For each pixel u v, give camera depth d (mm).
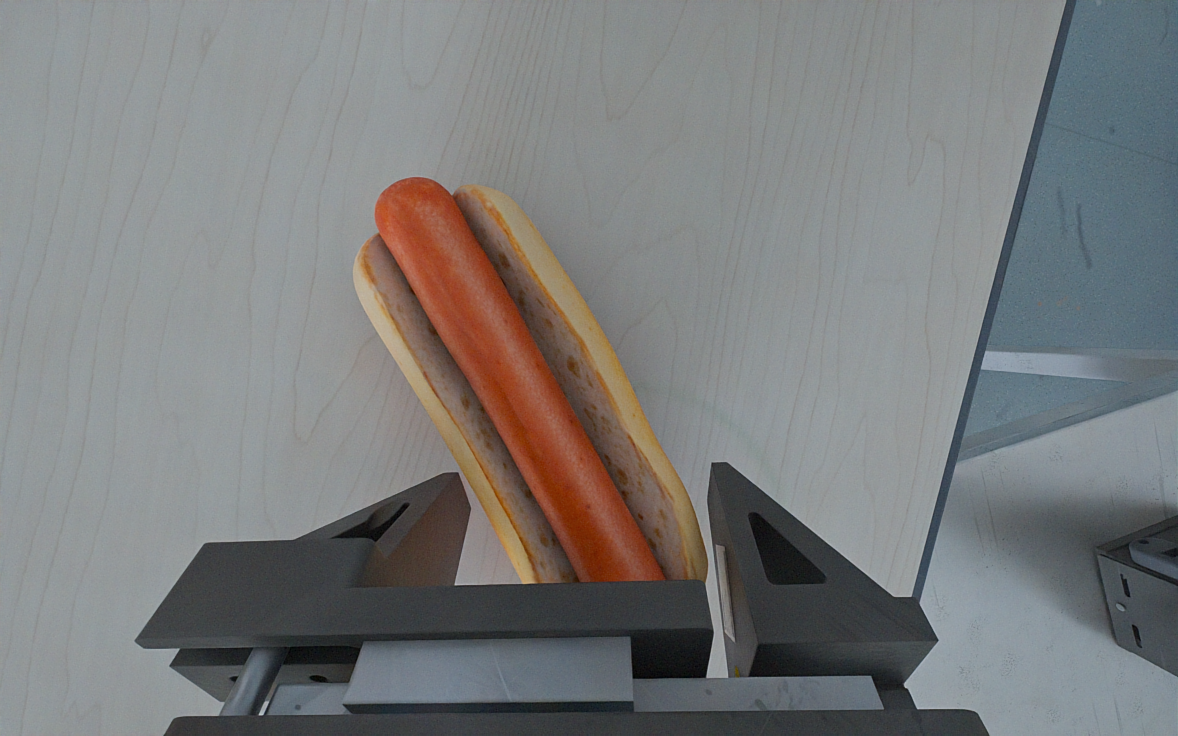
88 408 135
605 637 70
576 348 117
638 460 119
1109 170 928
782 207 150
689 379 151
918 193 154
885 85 151
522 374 110
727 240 149
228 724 63
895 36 151
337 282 139
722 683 69
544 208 143
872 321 155
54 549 136
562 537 114
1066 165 919
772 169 149
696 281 149
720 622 156
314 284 138
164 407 137
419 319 116
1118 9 910
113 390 135
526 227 112
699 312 150
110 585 138
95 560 137
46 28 128
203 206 134
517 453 113
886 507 160
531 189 143
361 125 137
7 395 132
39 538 135
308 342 139
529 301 120
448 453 145
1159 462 393
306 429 141
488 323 107
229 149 134
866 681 68
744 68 147
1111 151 926
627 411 119
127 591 138
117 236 133
